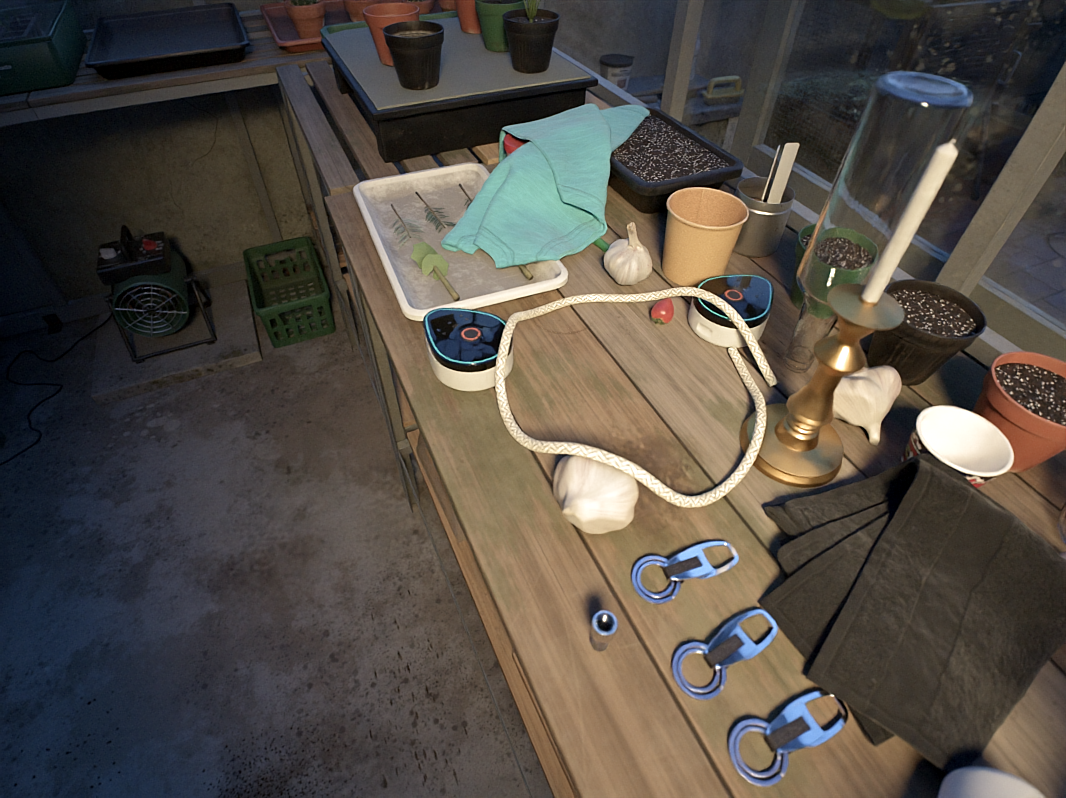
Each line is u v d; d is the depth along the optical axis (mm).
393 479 1447
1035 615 362
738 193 685
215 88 1214
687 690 367
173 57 1172
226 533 1337
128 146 1646
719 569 421
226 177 1814
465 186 834
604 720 358
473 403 544
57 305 1817
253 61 1239
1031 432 443
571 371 574
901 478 441
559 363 582
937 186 326
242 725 1059
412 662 1143
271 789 990
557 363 582
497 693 1104
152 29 1405
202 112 1668
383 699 1094
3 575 1257
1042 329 604
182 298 1595
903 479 440
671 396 551
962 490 398
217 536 1331
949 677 346
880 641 360
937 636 362
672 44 918
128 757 1020
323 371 1712
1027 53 2186
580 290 666
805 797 329
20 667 1123
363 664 1139
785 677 376
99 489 1417
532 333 613
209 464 1474
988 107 2328
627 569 429
